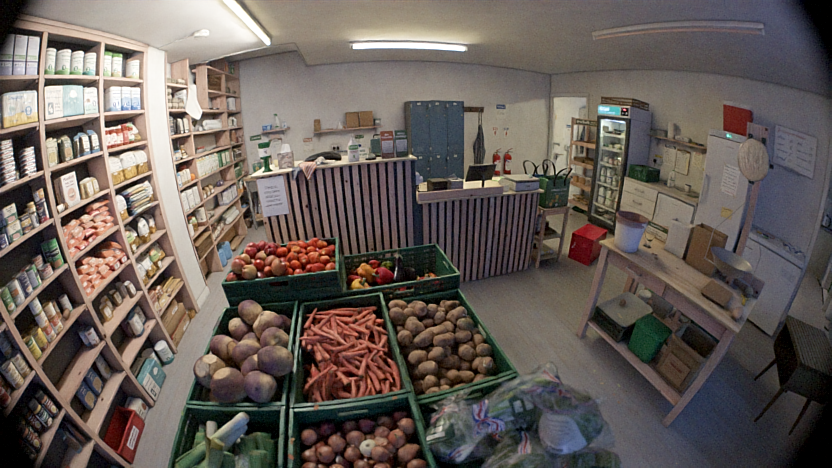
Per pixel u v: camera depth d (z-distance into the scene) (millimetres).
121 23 786
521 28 2355
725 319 752
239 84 3727
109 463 564
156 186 1732
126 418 937
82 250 857
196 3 1076
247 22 1549
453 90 4661
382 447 679
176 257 1985
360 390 921
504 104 4966
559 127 6708
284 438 634
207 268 2880
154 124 1655
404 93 4493
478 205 2458
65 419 402
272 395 791
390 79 4351
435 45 3162
